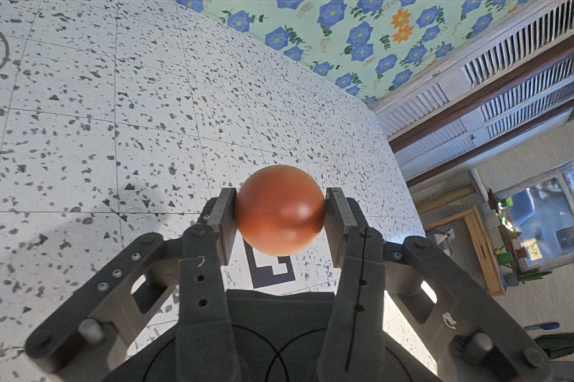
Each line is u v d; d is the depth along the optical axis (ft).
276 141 1.282
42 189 0.600
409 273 0.277
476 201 6.948
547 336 5.014
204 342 0.170
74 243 0.610
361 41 1.741
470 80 3.186
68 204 0.630
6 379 0.421
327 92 1.979
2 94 0.594
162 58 1.022
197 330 0.179
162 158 0.856
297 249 0.394
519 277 5.612
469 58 2.668
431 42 1.796
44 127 0.648
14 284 0.497
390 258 0.285
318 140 1.558
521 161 5.891
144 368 0.182
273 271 0.970
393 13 1.512
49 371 0.191
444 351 0.220
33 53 0.684
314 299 0.234
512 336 0.164
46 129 0.650
